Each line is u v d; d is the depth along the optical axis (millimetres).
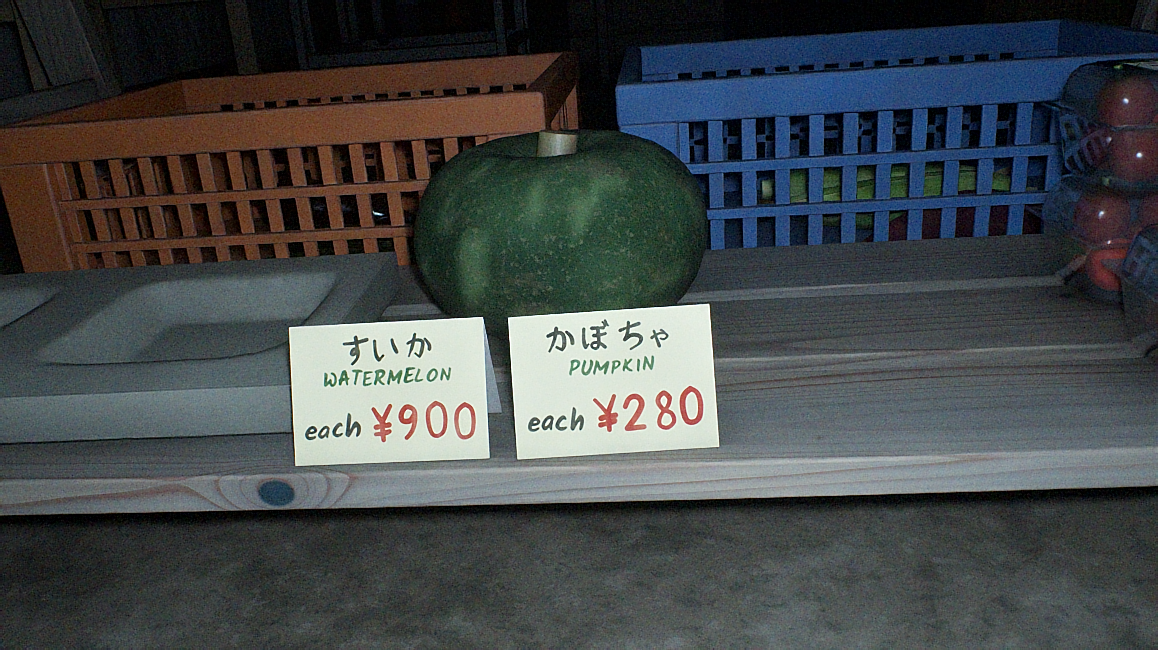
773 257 636
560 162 483
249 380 440
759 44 953
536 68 975
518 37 2509
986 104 667
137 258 769
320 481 404
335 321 508
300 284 593
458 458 405
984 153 683
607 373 401
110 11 2083
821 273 598
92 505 418
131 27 2159
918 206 700
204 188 743
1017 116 678
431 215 501
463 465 401
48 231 756
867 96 670
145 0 1746
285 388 433
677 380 400
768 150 989
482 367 405
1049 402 414
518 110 688
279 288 594
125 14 2136
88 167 745
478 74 982
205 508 414
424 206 510
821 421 414
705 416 399
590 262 468
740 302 560
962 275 575
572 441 401
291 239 745
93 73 1016
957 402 420
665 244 485
